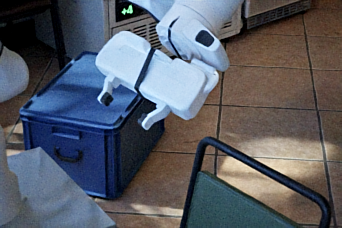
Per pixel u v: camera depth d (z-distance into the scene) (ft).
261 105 11.819
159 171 10.155
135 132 9.936
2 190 5.721
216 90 12.262
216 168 10.235
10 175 5.824
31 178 6.347
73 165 9.542
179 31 3.904
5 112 11.574
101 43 12.002
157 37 12.627
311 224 9.159
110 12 11.785
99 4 11.704
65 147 9.452
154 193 9.703
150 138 10.609
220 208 5.198
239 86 12.394
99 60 4.077
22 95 12.084
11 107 11.717
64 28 12.754
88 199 6.086
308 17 15.099
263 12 14.133
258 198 9.620
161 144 10.771
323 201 4.601
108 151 9.267
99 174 9.474
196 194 5.361
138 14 12.152
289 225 4.795
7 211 5.798
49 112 9.393
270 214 4.901
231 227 5.140
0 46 5.302
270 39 14.111
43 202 6.046
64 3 12.506
